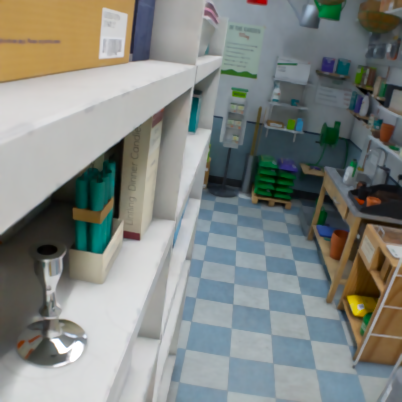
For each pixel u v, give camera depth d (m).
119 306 0.554
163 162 0.799
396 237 2.767
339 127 5.151
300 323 2.937
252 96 5.166
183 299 2.121
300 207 4.956
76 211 0.555
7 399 0.377
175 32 0.701
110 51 0.475
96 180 0.552
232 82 5.131
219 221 4.498
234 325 2.835
